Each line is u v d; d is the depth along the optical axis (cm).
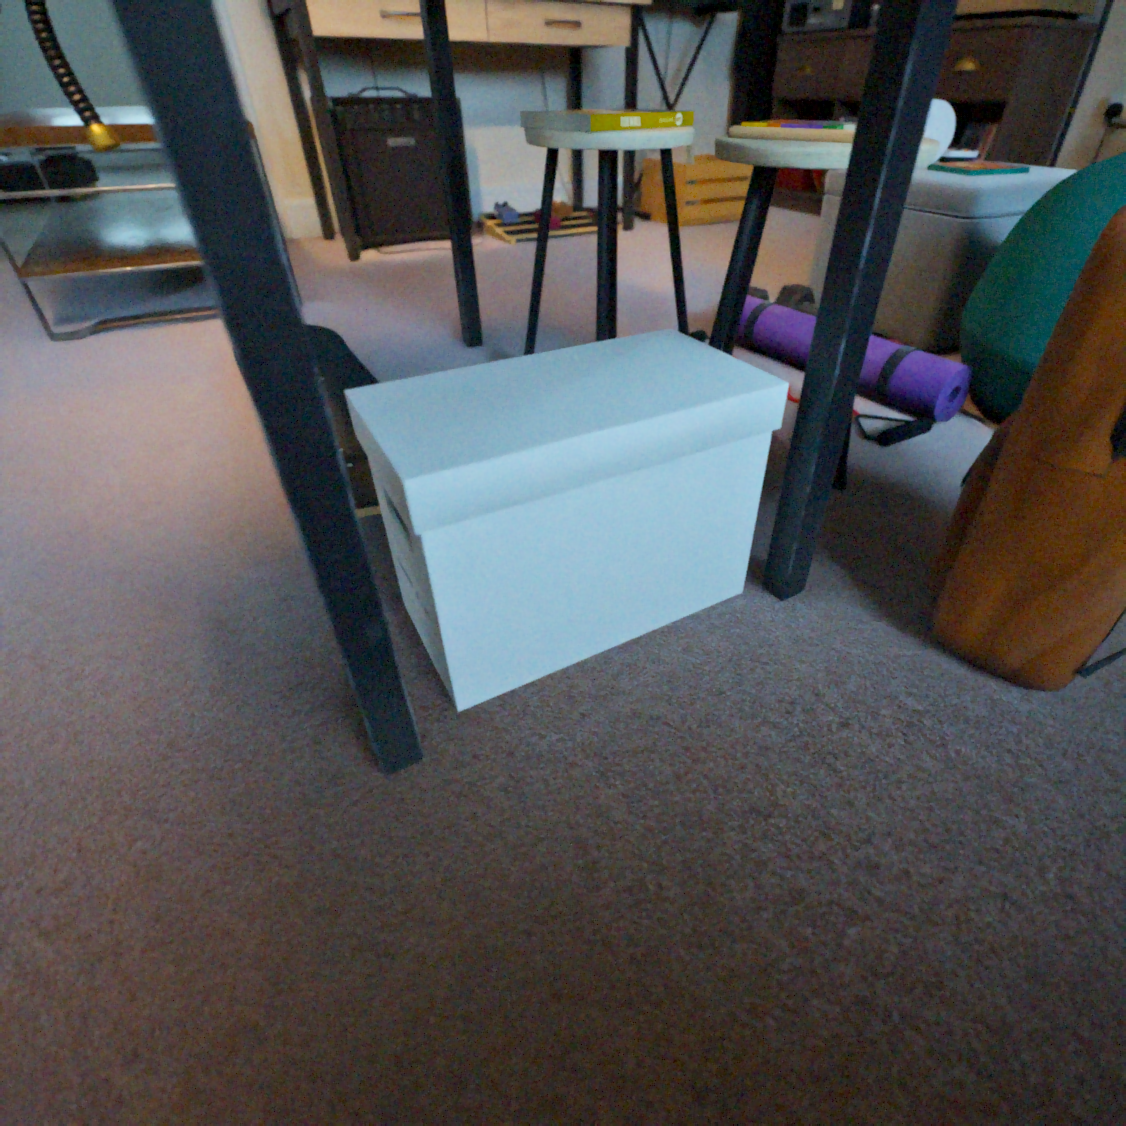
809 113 323.4
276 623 75.5
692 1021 43.2
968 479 65.3
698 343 72.7
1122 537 53.7
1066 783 58.1
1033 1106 39.5
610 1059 41.5
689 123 111.3
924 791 57.5
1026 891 50.3
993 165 143.6
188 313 167.3
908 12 45.3
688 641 73.0
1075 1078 40.7
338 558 43.8
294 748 61.1
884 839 53.7
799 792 57.3
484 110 275.1
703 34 285.4
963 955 46.5
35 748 61.0
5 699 65.9
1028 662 64.0
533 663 66.8
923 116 49.4
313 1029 42.9
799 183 318.7
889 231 54.1
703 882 50.8
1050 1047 42.0
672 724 63.5
